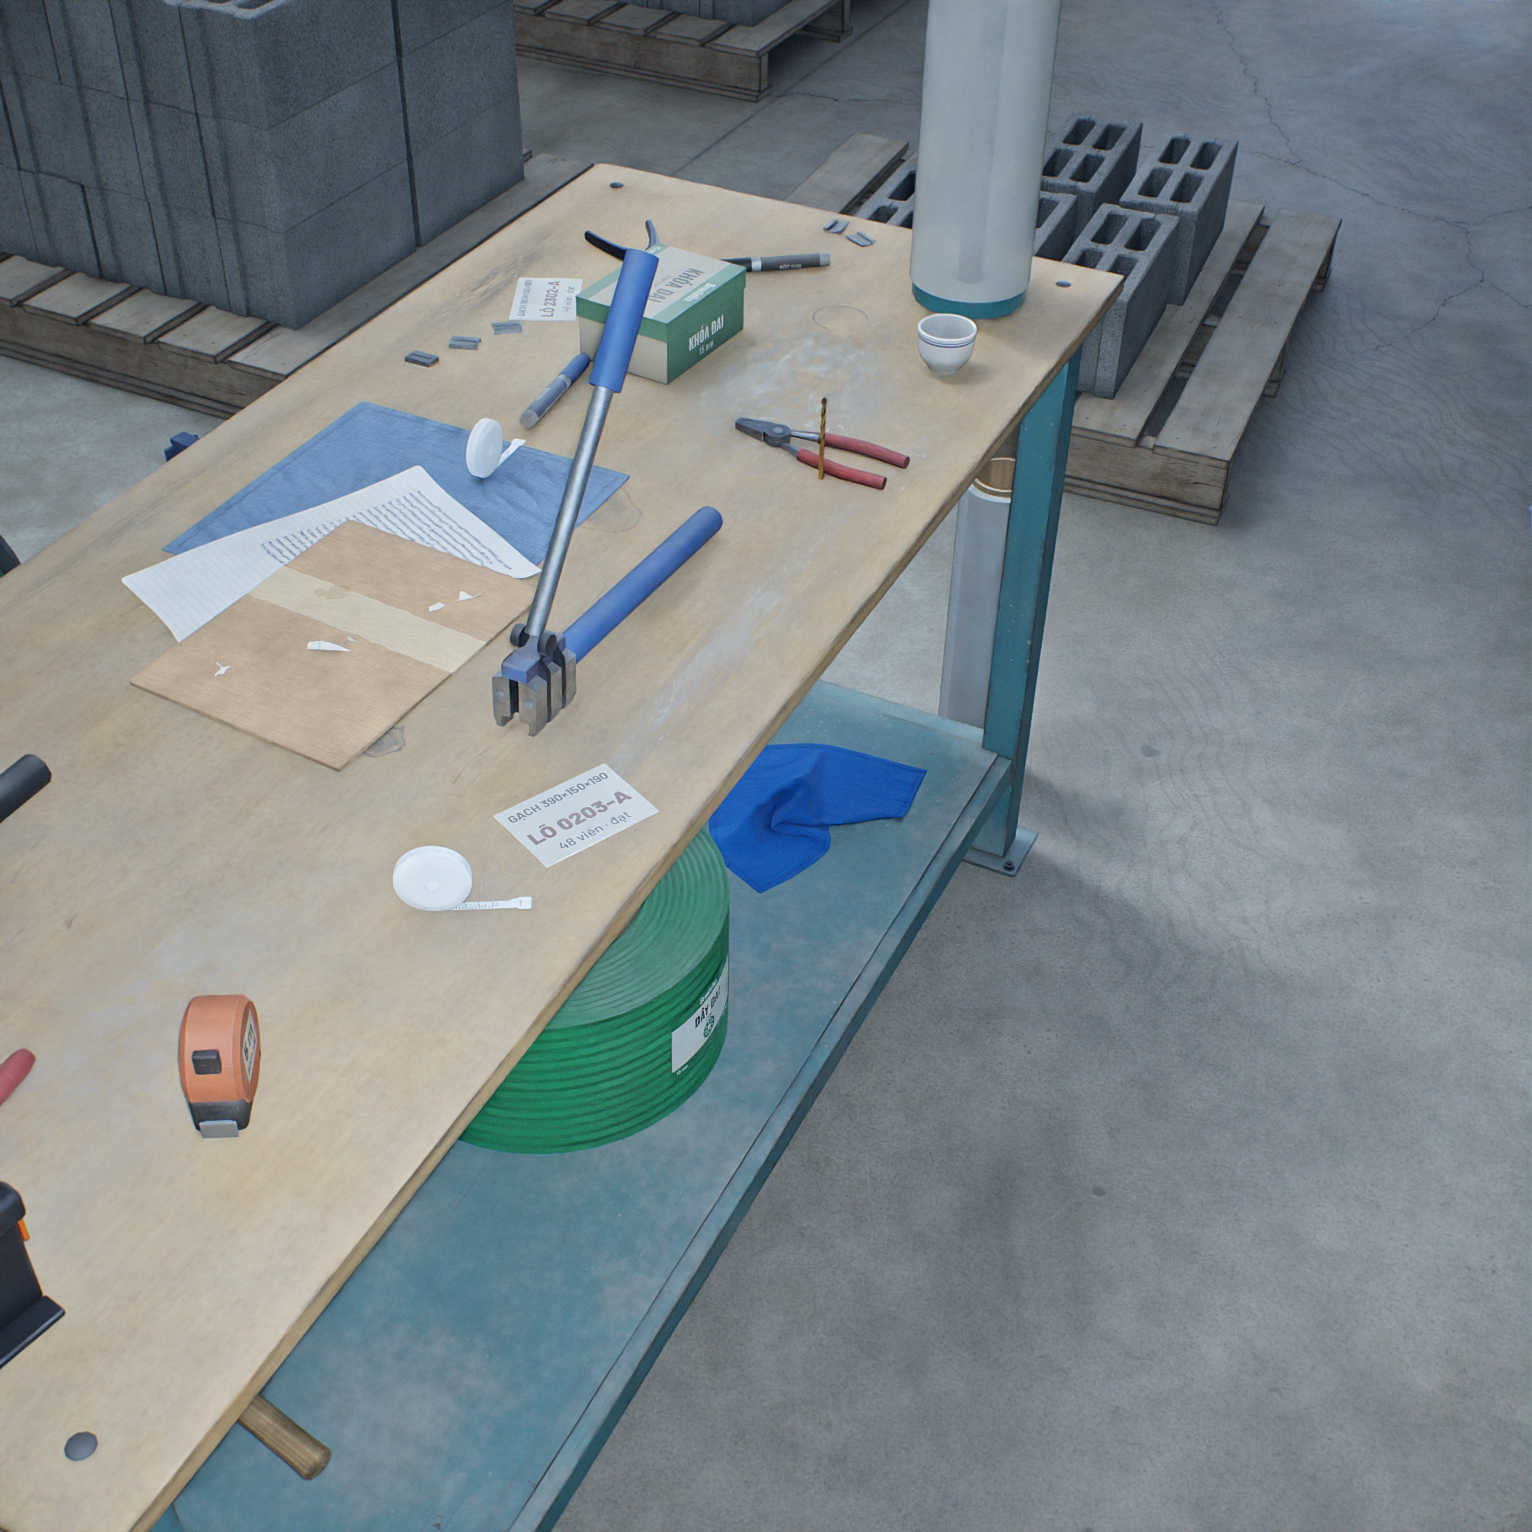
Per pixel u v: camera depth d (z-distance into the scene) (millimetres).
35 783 1340
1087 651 3020
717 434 1855
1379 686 2963
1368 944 2524
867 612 1650
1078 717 2888
